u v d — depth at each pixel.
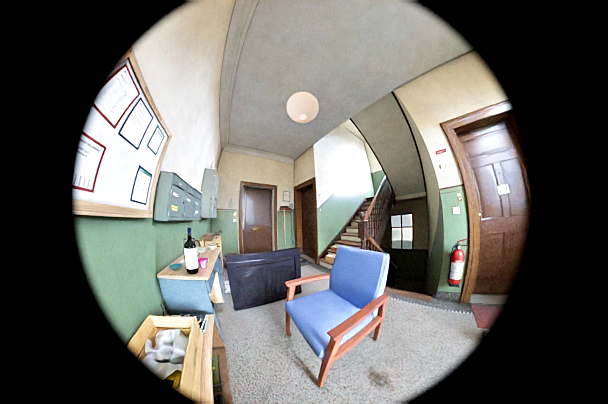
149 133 0.251
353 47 0.620
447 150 0.656
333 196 3.174
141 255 0.234
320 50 0.731
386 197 2.921
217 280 0.915
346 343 0.321
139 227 0.257
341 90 1.354
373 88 1.184
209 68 0.505
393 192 3.194
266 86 1.268
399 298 0.853
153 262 0.319
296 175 3.779
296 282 0.790
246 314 0.852
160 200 0.435
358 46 0.590
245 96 1.381
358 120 2.066
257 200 3.281
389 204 3.015
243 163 2.986
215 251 1.081
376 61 0.724
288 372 0.262
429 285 1.122
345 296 0.722
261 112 1.814
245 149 2.991
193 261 0.522
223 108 1.465
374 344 0.400
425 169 1.586
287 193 3.644
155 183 0.390
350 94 1.406
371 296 0.536
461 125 0.425
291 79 1.190
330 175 3.254
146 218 0.322
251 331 0.624
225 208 2.562
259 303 1.046
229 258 1.011
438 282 0.607
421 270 2.642
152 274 0.277
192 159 0.975
